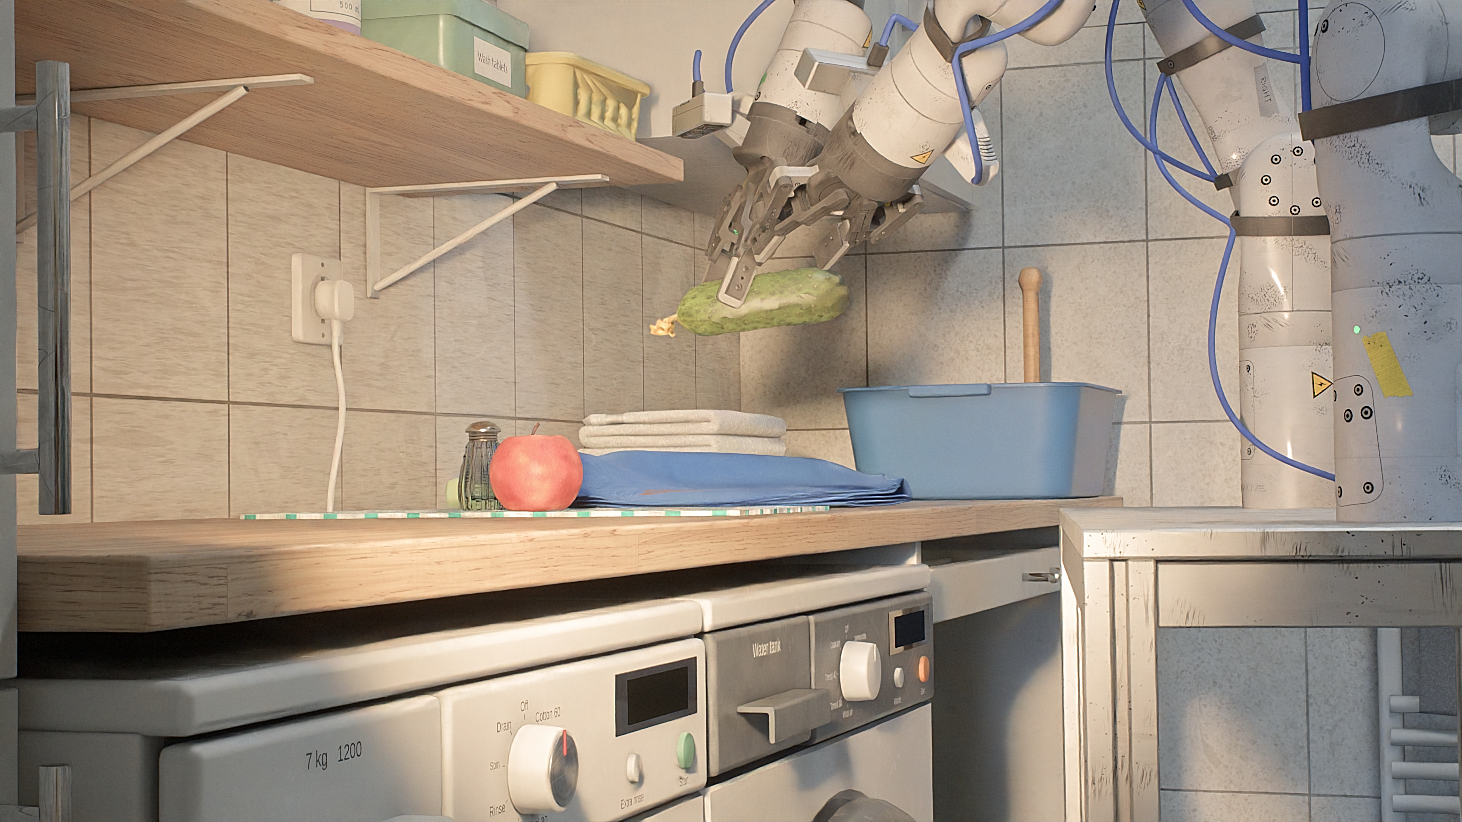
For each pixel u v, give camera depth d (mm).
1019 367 3135
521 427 2534
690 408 3065
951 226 3171
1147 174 3083
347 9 1631
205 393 1918
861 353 3210
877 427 2749
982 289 3155
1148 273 3079
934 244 3179
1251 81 2020
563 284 2657
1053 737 3087
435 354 2333
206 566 899
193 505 1896
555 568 1229
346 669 989
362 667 1003
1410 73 1330
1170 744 3055
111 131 1797
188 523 1642
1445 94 1336
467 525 1403
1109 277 3097
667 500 2035
